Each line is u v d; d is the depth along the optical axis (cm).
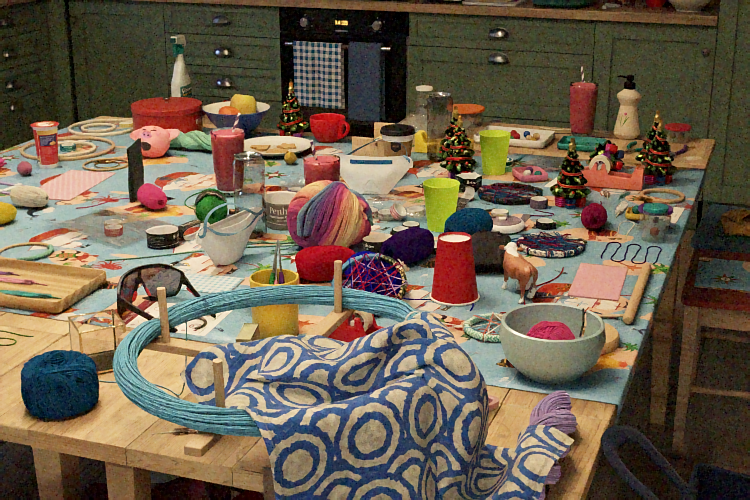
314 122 316.0
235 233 220.8
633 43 466.3
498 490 138.3
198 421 129.1
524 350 168.2
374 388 140.0
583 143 315.8
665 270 219.7
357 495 131.1
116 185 278.0
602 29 468.1
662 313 304.5
